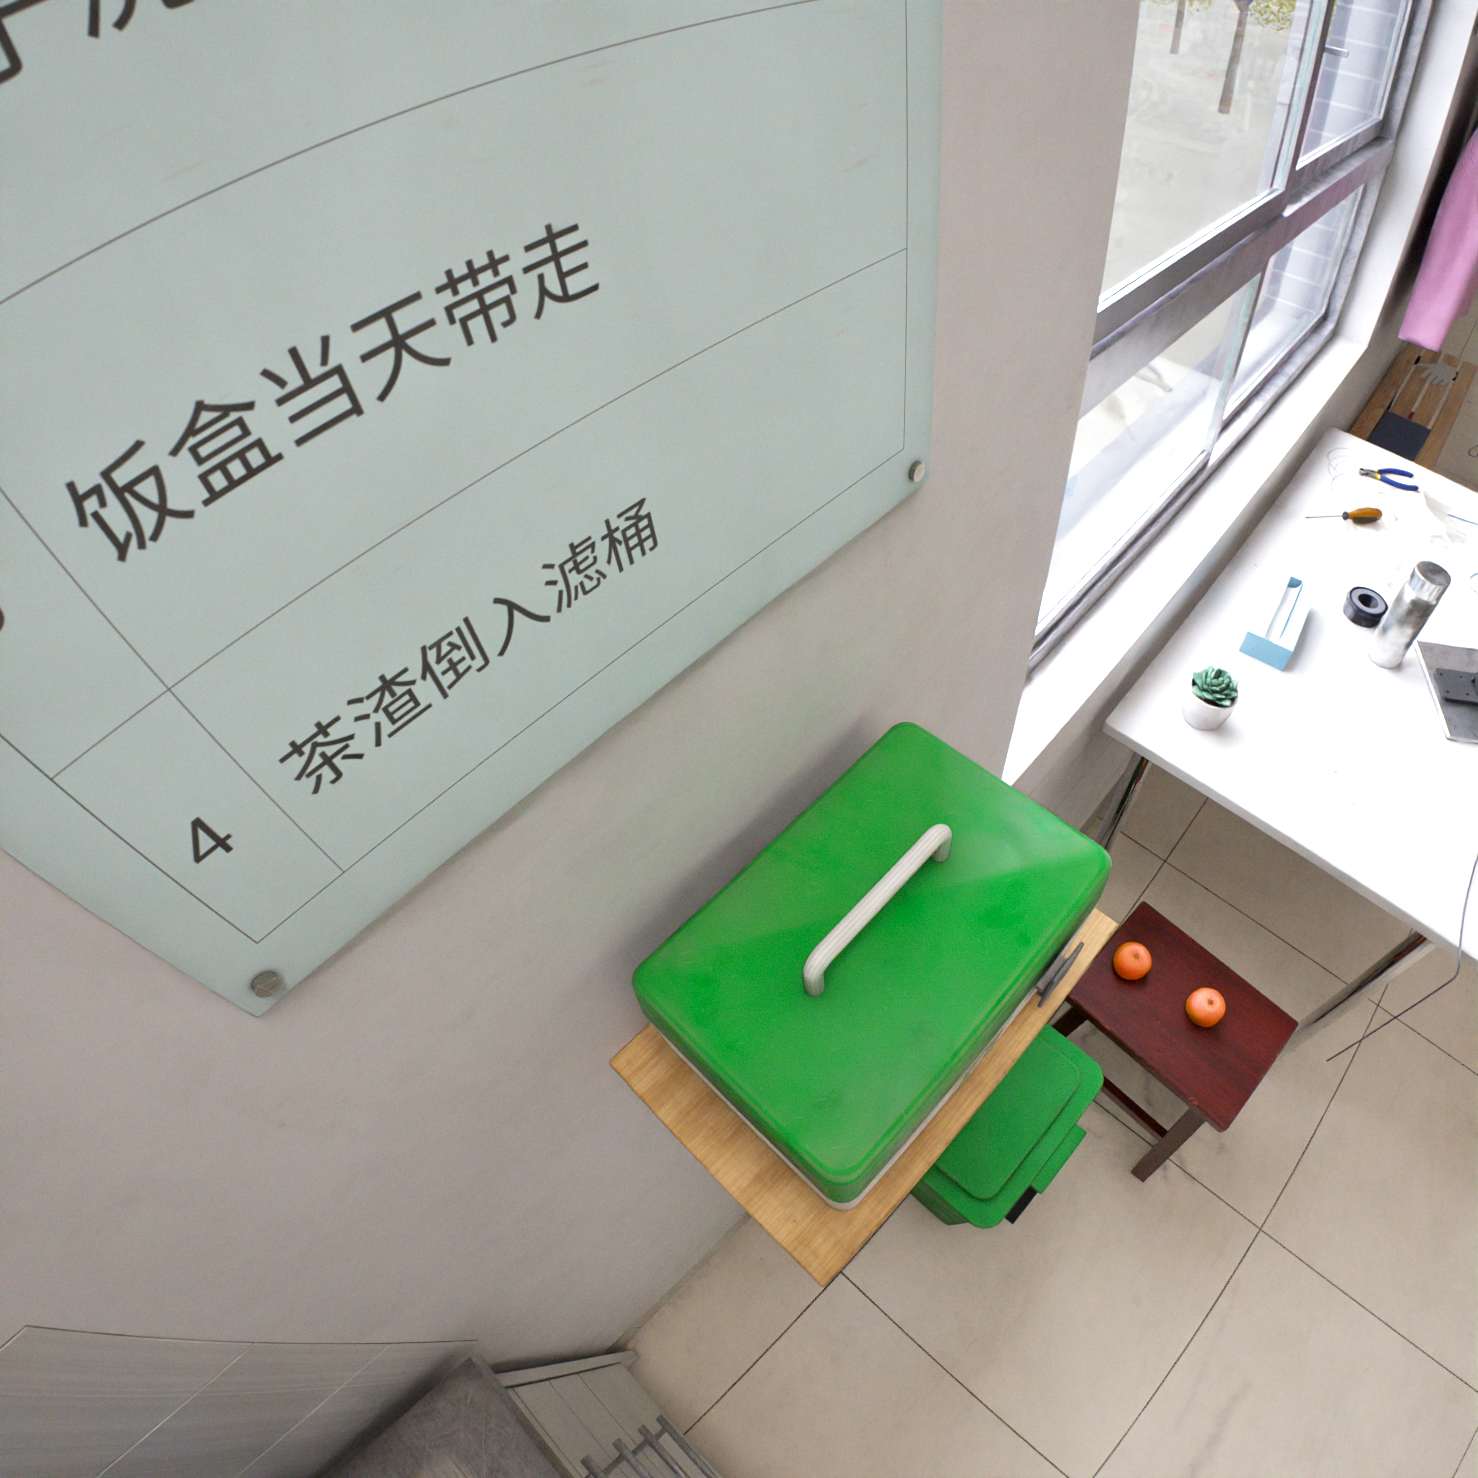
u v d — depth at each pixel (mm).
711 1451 1238
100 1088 271
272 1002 314
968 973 467
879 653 574
